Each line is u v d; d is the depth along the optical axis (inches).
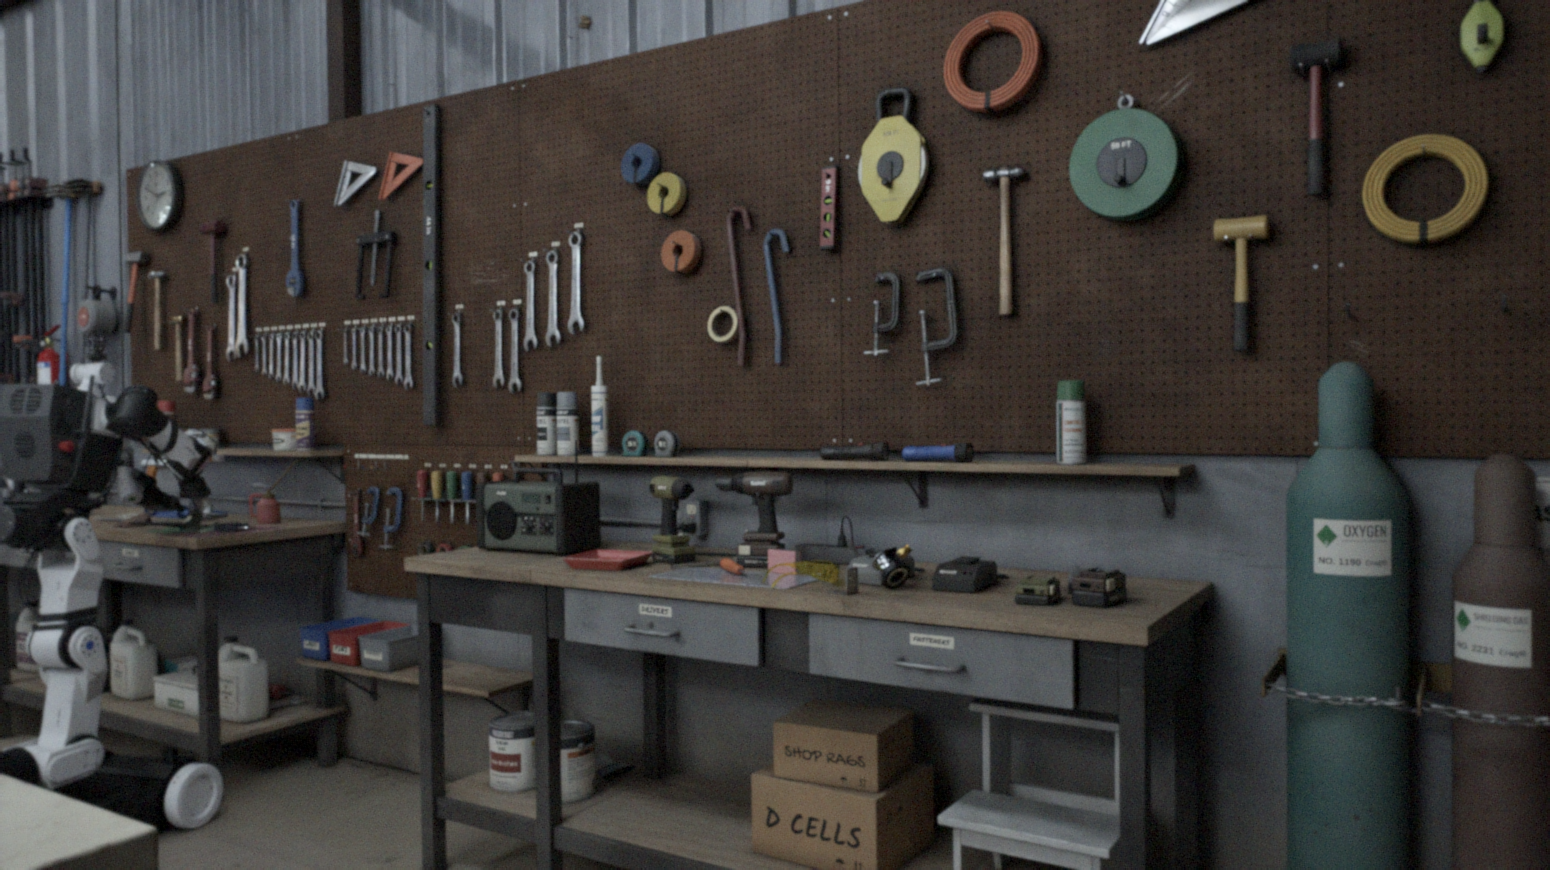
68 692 135.78
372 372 163.33
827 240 120.52
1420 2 92.12
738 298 127.10
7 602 183.14
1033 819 96.27
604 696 142.45
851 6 120.09
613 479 140.75
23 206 215.12
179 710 164.45
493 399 150.27
